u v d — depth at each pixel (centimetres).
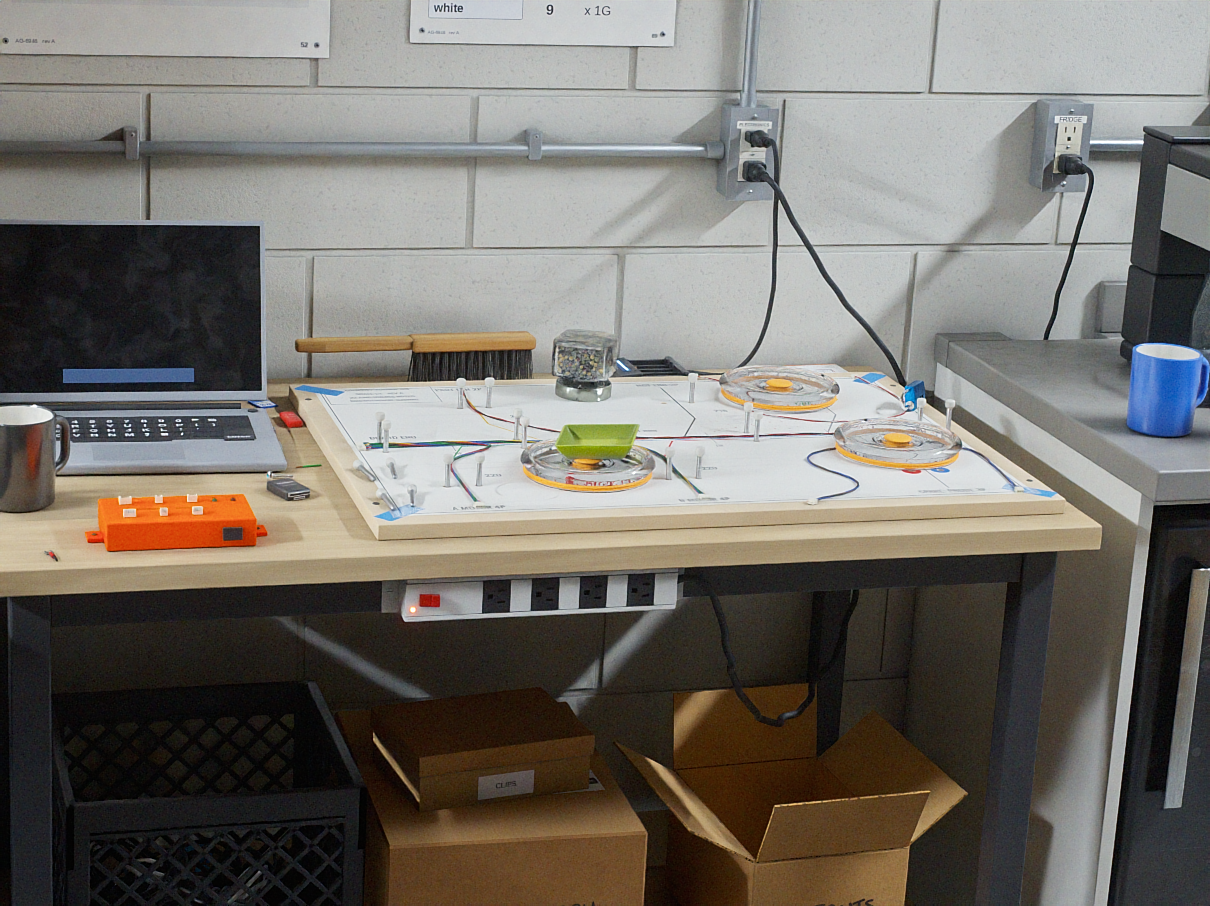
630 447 288.3
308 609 271.5
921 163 348.6
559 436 292.3
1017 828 302.8
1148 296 337.9
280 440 304.5
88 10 312.7
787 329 349.9
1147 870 318.8
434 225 332.4
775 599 360.9
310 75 322.9
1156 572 307.5
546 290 339.0
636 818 303.7
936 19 343.7
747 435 309.7
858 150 345.5
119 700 316.2
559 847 298.2
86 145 315.0
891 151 346.9
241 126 322.0
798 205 345.4
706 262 344.0
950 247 353.6
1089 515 314.9
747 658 362.3
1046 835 328.7
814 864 310.6
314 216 327.7
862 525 285.3
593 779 313.6
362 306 332.8
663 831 352.3
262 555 265.2
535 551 271.8
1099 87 352.5
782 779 338.5
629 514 278.8
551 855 298.2
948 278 354.3
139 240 307.5
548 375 339.1
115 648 336.5
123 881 310.4
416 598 270.8
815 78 340.9
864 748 334.5
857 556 282.4
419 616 271.6
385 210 330.1
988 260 355.2
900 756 328.7
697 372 341.6
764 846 306.3
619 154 333.9
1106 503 310.6
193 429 301.3
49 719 266.6
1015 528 287.3
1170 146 331.8
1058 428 321.1
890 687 370.0
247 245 310.4
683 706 332.2
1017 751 299.8
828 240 348.0
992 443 340.6
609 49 332.2
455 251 334.5
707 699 333.2
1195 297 338.8
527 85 330.5
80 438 295.7
